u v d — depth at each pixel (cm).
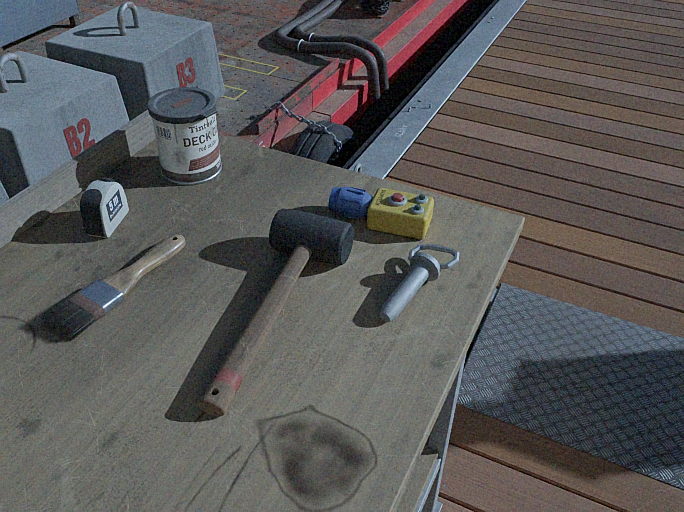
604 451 162.6
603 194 250.2
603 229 233.2
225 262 92.1
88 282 88.5
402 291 84.1
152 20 272.2
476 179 256.9
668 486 156.3
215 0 407.4
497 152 272.8
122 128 110.5
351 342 80.8
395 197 96.1
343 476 66.6
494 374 180.8
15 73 231.4
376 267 91.7
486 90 317.1
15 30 333.8
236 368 74.0
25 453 68.3
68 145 220.5
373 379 76.4
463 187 252.5
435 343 80.9
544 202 245.5
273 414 72.4
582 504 152.3
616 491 155.0
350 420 72.0
